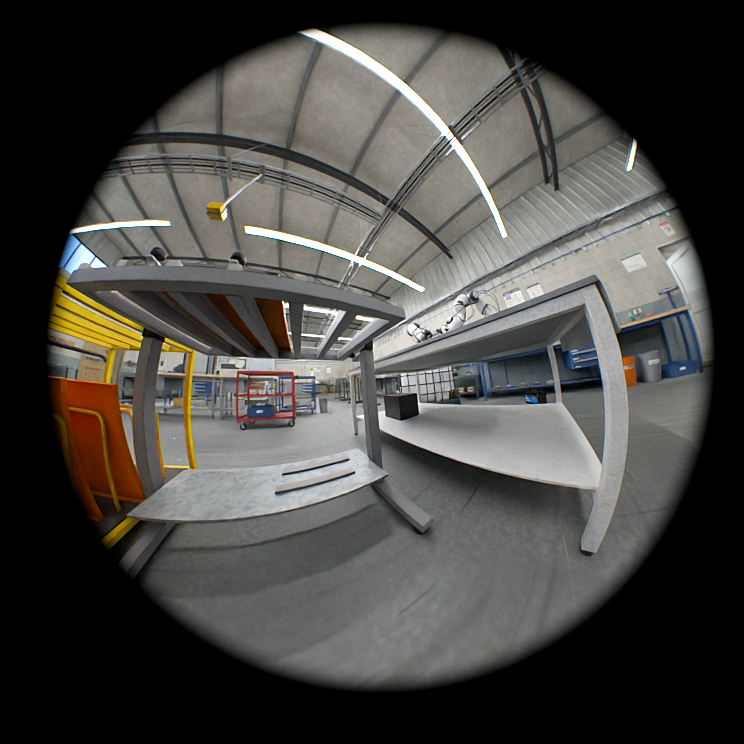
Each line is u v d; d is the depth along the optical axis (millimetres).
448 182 1708
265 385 4076
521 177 1052
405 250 3859
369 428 630
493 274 2532
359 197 2138
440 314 4095
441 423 1003
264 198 1579
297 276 251
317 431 1617
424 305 4668
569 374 1361
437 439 728
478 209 2198
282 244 2938
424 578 135
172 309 165
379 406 3457
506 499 325
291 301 264
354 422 1519
